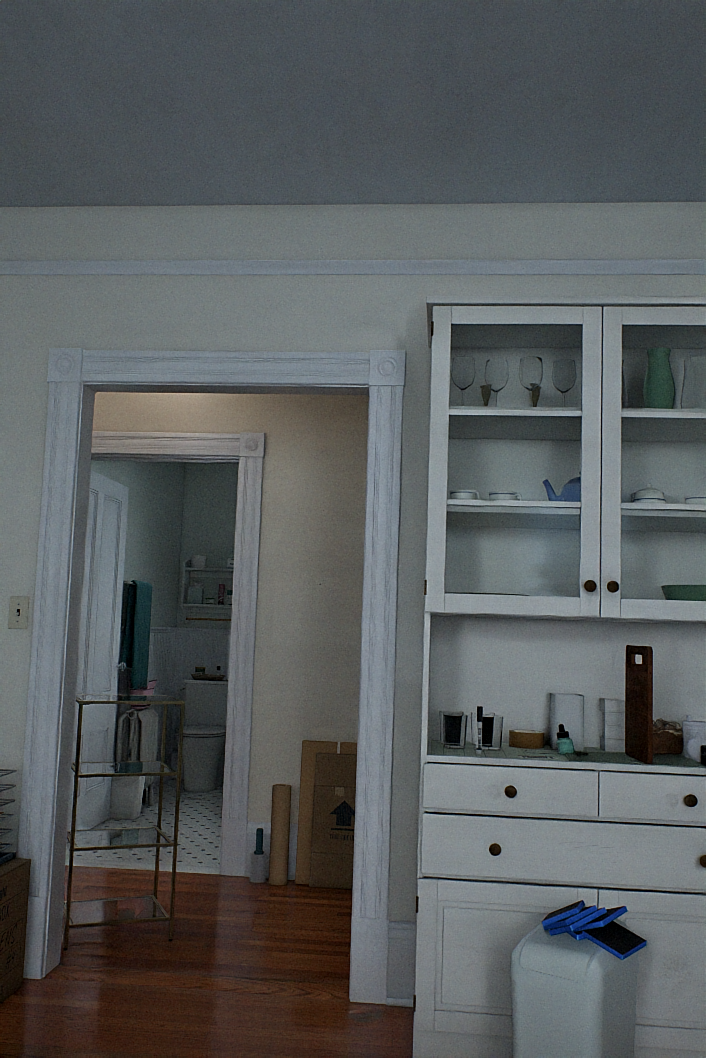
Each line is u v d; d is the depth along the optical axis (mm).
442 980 2735
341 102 2828
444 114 2873
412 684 3300
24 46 2606
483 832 2765
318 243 3499
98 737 5773
